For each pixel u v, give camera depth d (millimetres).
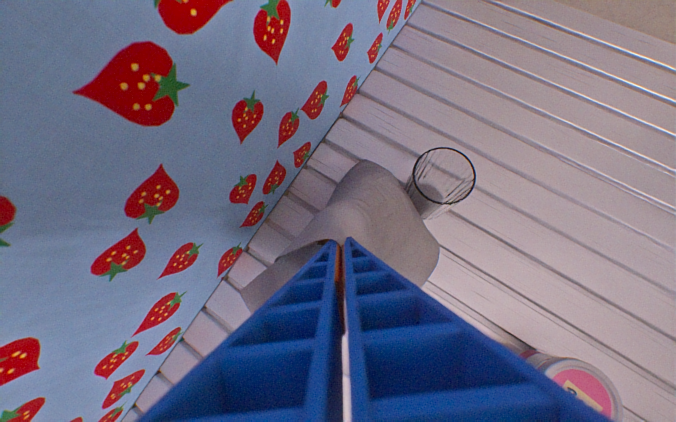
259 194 340
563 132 381
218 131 223
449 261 357
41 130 127
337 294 86
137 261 224
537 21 433
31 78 115
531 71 407
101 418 307
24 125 121
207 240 296
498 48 422
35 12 106
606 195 356
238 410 54
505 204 375
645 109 377
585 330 323
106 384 280
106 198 172
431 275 355
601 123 379
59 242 162
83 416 276
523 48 418
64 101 129
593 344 330
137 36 139
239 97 222
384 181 273
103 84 138
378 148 404
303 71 279
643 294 326
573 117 385
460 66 421
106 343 246
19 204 135
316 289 84
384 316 67
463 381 52
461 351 51
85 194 160
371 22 346
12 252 144
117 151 162
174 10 147
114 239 194
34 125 124
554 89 407
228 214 304
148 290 256
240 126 242
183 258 276
